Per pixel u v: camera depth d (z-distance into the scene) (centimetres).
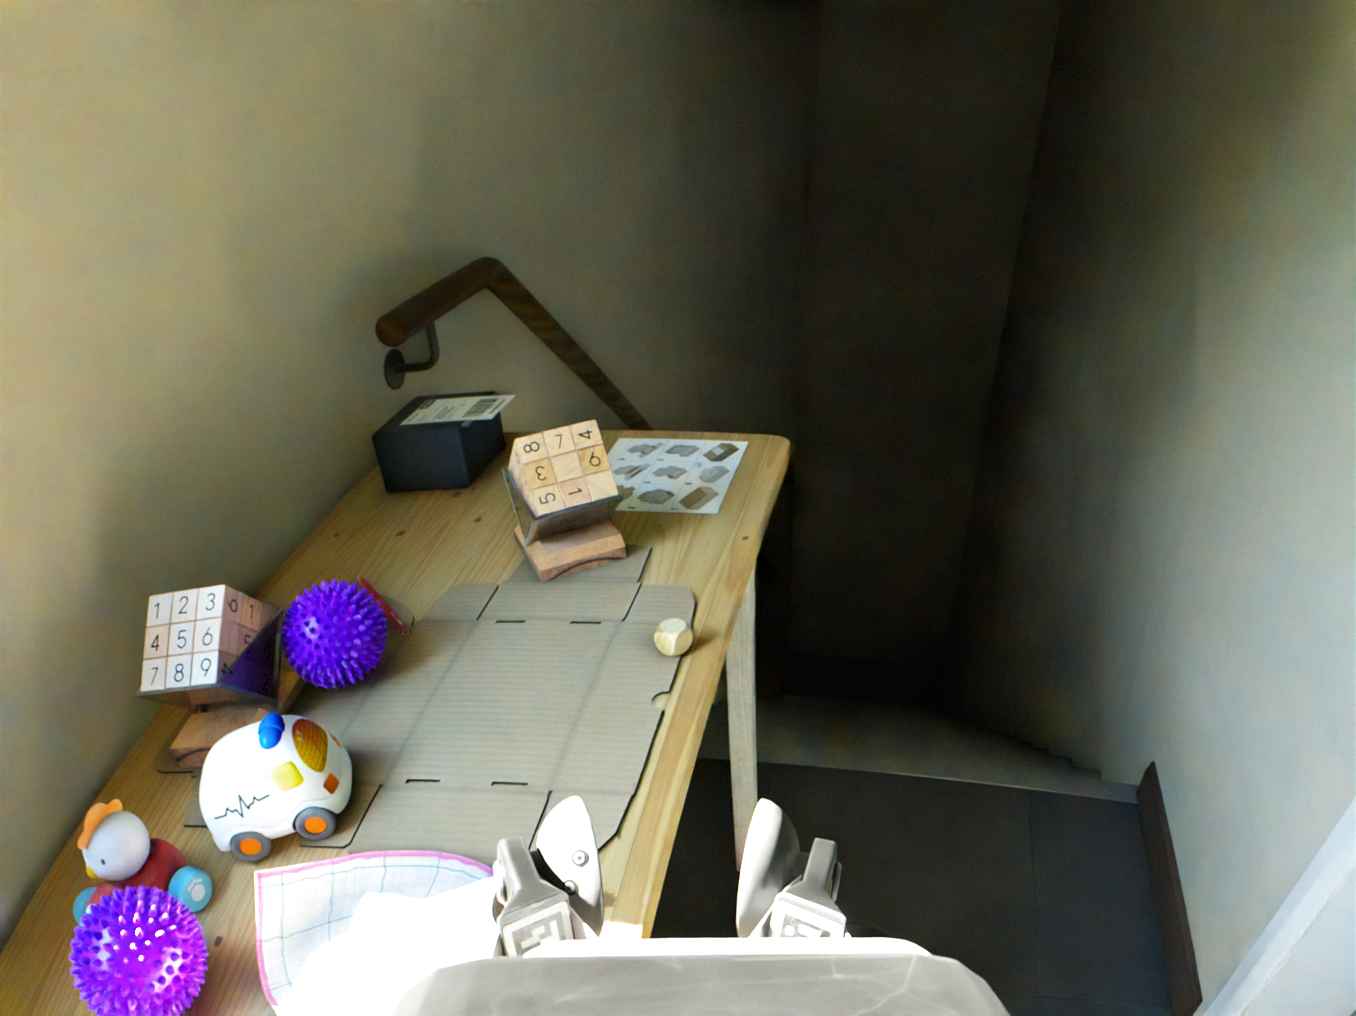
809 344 457.5
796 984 6.4
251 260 53.7
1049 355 295.9
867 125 341.4
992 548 429.6
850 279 421.4
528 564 72.5
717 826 158.0
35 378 36.5
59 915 47.4
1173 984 148.5
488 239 95.1
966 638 520.9
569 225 119.4
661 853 55.7
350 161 60.3
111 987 38.2
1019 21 287.6
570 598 69.8
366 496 79.8
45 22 19.3
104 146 31.6
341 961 45.9
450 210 82.9
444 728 59.7
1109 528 206.4
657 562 74.4
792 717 288.6
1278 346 109.0
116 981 38.7
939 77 317.1
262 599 68.3
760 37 198.9
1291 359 105.3
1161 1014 147.1
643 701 63.0
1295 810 109.8
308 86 48.6
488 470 83.7
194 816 53.0
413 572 71.5
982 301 431.6
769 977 6.4
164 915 40.7
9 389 34.6
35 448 39.1
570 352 120.8
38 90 22.9
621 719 61.7
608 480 66.7
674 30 131.0
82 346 39.5
